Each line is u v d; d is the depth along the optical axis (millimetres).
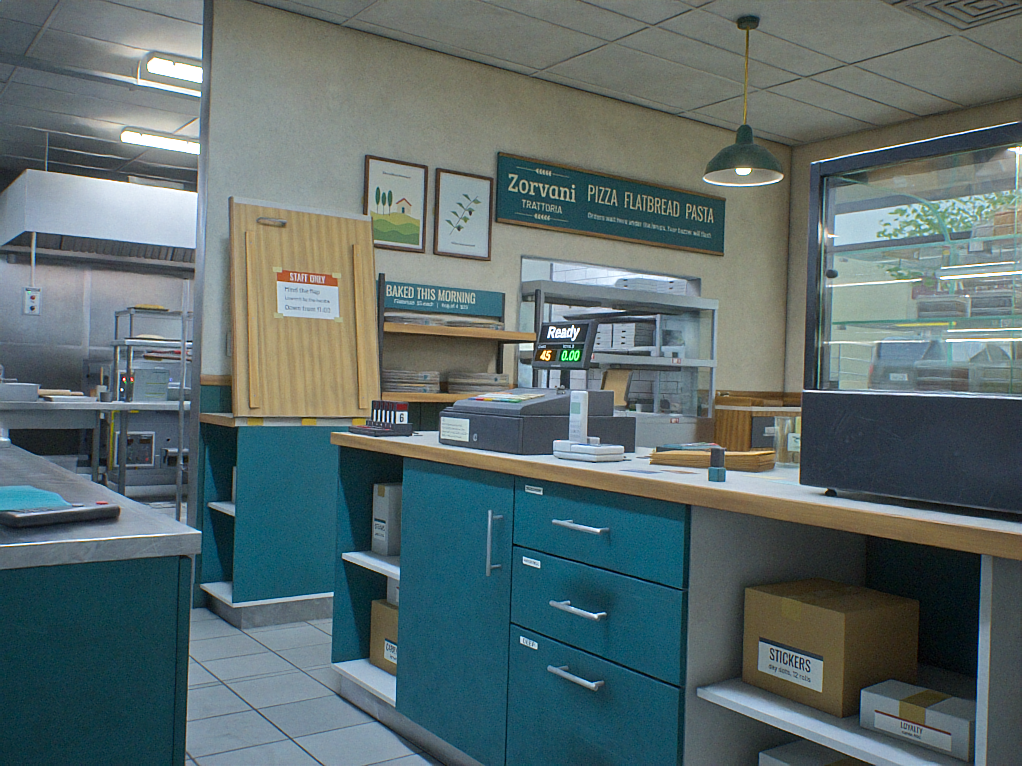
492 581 2491
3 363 8673
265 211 4261
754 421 6103
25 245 8492
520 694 2378
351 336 4427
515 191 5477
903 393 1660
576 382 8878
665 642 1977
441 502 2706
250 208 4221
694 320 6449
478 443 2678
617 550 2103
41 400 5884
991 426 1530
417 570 2805
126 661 1235
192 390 4529
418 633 2790
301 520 4273
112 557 1223
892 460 1670
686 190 6285
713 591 1993
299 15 4712
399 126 5052
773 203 6852
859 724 1768
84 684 1206
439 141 5199
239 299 4133
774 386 6895
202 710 3125
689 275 6360
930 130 6082
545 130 5626
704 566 1975
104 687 1220
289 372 4222
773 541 2104
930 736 1651
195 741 2862
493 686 2474
